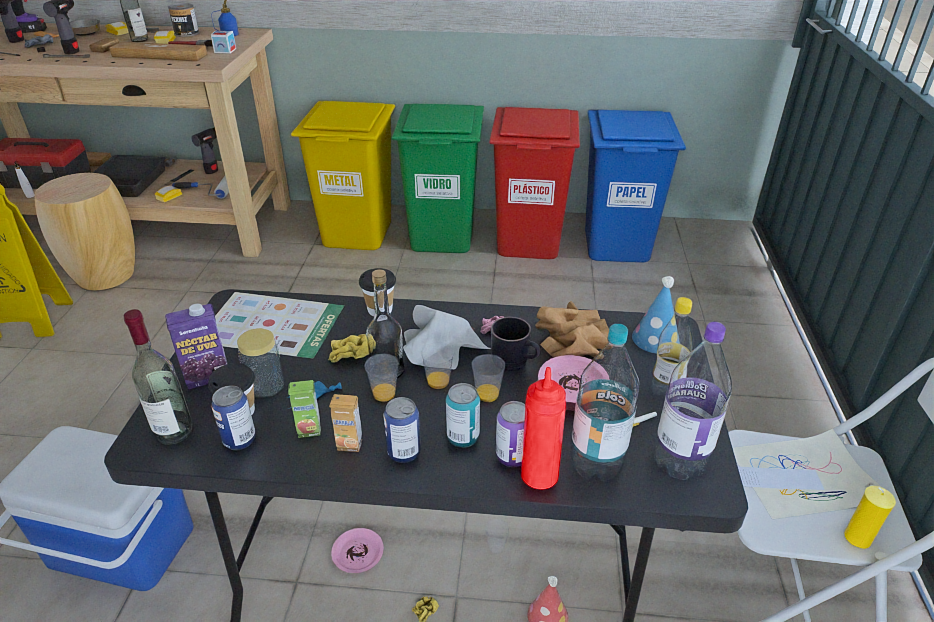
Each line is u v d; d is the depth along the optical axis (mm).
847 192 2514
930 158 1985
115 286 3131
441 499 1281
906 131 2121
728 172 3465
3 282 2715
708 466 1329
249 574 1973
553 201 3107
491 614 1875
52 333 2837
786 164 3094
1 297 2742
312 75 3385
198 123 3594
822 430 2415
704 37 3104
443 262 3292
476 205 3714
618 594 1920
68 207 2819
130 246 3087
